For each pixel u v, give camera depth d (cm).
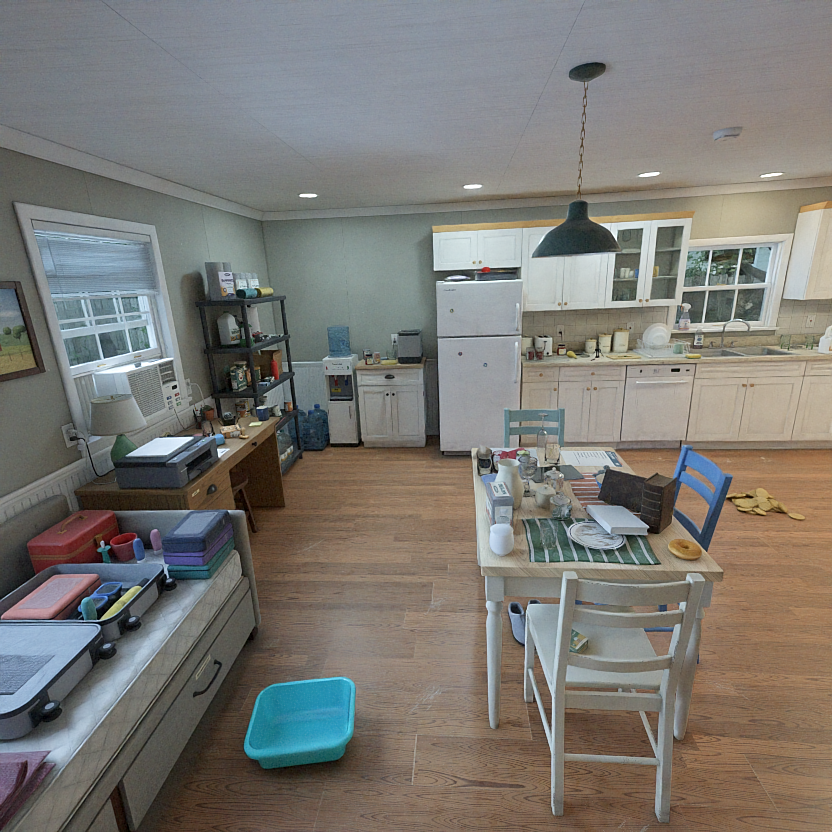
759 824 159.1
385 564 302.6
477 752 183.4
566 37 149.2
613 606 190.9
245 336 368.4
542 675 216.2
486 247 454.8
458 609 259.7
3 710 135.5
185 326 354.3
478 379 443.7
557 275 456.6
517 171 339.5
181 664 184.1
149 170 299.0
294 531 347.0
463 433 460.2
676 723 184.7
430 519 355.8
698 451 465.9
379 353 483.0
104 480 259.5
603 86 190.2
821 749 182.3
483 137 251.3
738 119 245.8
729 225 461.1
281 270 506.3
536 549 176.1
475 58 160.0
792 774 173.8
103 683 155.6
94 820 140.0
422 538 330.6
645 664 144.8
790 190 449.3
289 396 546.0
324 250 496.9
